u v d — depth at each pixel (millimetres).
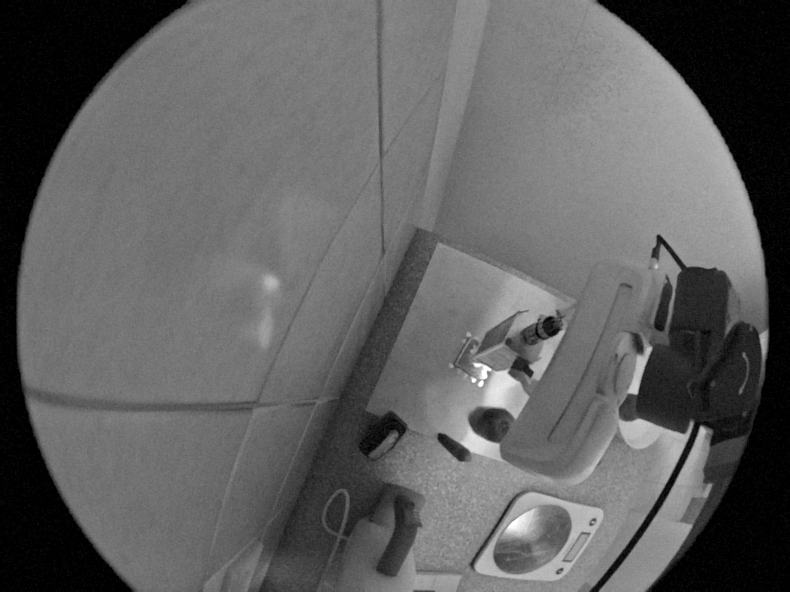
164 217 52
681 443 1245
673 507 1125
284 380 178
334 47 72
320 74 76
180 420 83
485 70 378
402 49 115
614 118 324
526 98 397
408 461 429
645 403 153
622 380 193
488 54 341
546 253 812
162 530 73
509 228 793
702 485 1121
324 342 236
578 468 175
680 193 347
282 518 347
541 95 374
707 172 241
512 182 625
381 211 245
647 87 211
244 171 72
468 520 407
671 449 1243
